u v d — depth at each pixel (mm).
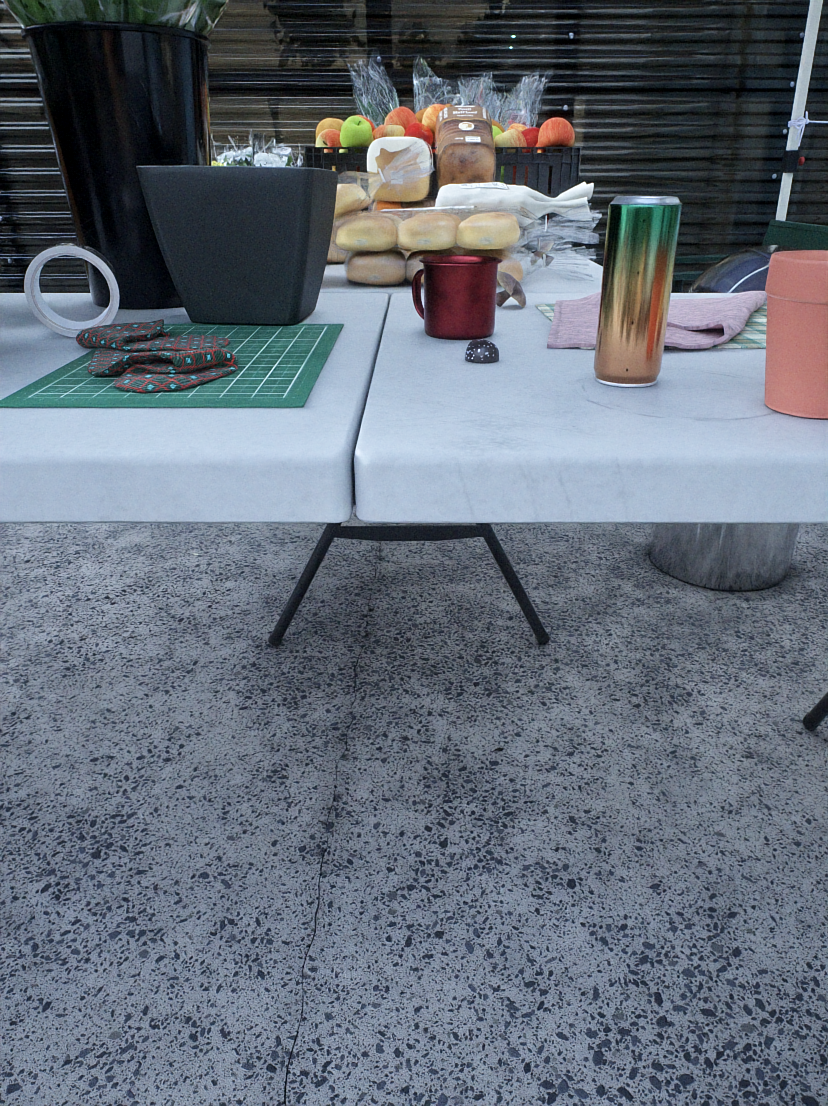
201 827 1216
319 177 871
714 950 1025
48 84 939
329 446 529
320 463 519
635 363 660
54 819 1231
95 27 887
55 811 1247
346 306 1074
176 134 974
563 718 1458
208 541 2154
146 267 1022
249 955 1018
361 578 1959
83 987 978
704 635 1719
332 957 1015
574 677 1576
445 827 1216
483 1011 950
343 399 638
